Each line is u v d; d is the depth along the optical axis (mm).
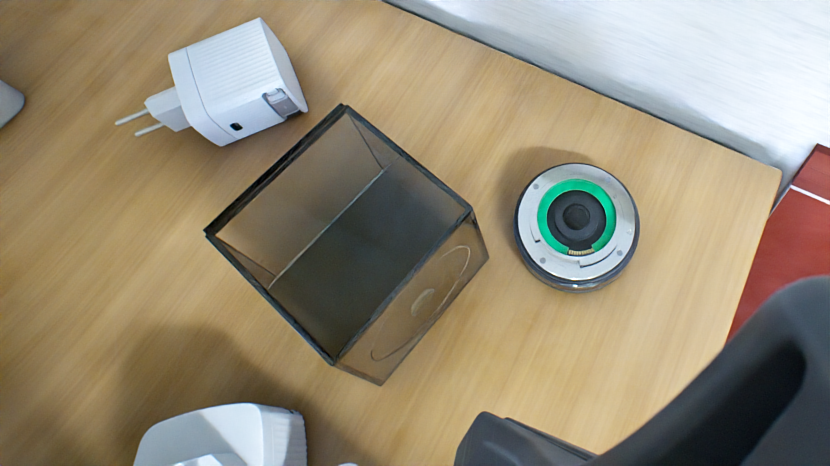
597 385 302
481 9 391
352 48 399
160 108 338
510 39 404
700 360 306
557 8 351
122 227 346
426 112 375
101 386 308
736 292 321
